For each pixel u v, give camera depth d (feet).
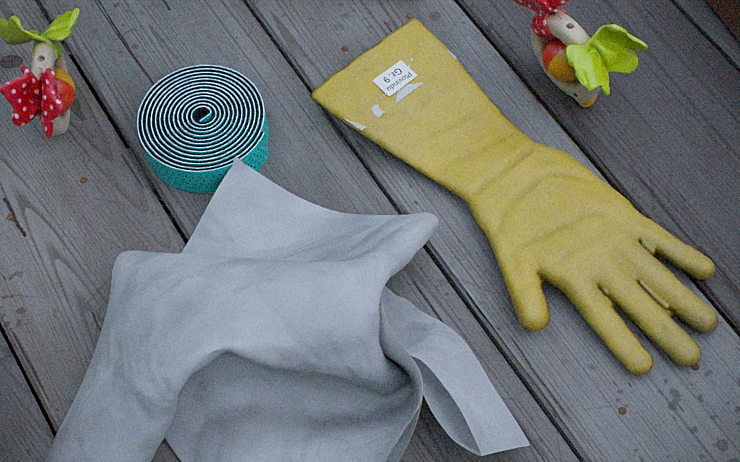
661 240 2.901
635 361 2.772
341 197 3.070
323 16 3.350
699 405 2.758
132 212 3.077
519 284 2.840
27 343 2.917
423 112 3.114
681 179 3.047
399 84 3.137
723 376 2.789
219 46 3.319
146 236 3.041
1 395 2.853
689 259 2.881
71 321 2.939
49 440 2.794
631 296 2.835
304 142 3.155
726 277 2.911
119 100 3.246
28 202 3.108
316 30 3.328
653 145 3.099
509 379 2.813
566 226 2.901
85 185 3.123
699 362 2.809
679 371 2.800
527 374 2.816
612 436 2.732
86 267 3.008
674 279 2.850
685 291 2.838
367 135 3.079
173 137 3.062
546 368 2.819
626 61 3.026
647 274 2.859
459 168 3.029
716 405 2.757
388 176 3.091
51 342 2.915
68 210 3.090
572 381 2.800
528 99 3.185
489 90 3.205
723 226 2.977
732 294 2.889
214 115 3.092
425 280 2.946
